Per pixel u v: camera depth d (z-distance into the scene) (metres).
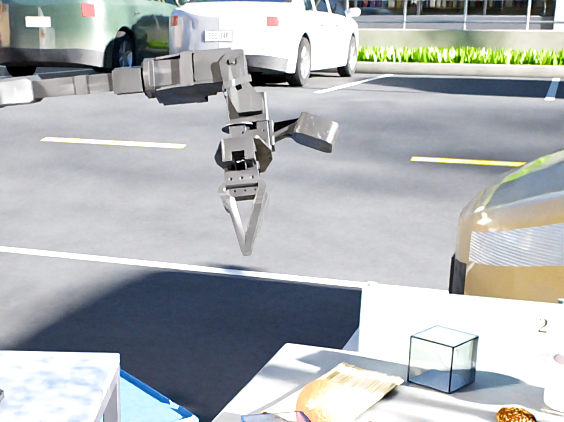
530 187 2.871
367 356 1.539
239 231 1.010
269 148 1.012
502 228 2.678
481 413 1.309
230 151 0.966
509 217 2.660
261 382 1.418
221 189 1.001
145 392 2.489
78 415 1.188
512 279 2.645
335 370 1.436
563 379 1.279
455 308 1.638
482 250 2.781
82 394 1.257
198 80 1.033
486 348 1.632
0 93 1.032
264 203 1.053
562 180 2.782
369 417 1.291
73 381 1.304
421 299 1.654
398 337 1.678
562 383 1.276
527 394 1.381
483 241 2.775
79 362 1.381
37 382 1.299
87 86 1.050
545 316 1.593
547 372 1.300
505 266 2.668
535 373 1.314
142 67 1.045
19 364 1.369
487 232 2.753
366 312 1.689
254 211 1.002
